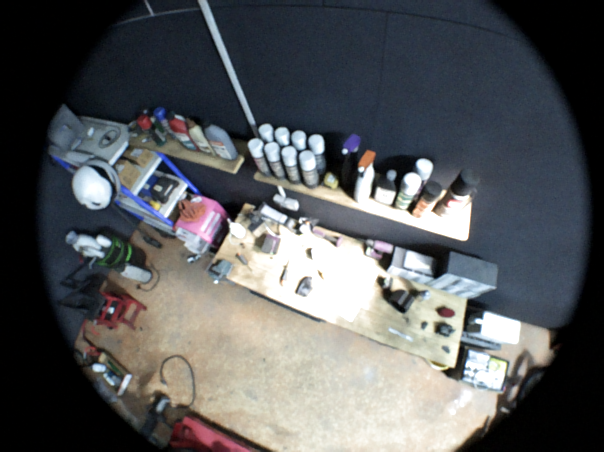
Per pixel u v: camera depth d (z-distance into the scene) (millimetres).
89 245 2384
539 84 524
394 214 1024
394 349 2338
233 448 1907
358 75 738
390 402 2128
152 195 2155
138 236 3260
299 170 1068
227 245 1992
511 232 1108
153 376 2424
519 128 660
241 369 2400
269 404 2228
